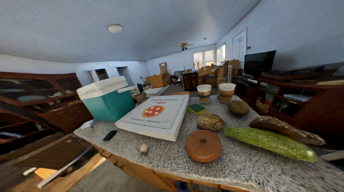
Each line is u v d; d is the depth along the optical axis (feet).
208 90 1.363
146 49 11.789
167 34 8.016
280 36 3.470
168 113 1.208
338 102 1.903
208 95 1.417
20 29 3.584
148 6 3.553
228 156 0.583
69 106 6.230
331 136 2.313
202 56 18.061
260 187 0.377
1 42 4.310
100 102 1.327
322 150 2.219
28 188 2.941
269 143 0.472
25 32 3.698
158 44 10.760
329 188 0.377
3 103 4.943
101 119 1.640
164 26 6.198
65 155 2.909
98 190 2.240
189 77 10.212
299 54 2.961
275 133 0.489
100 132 1.230
